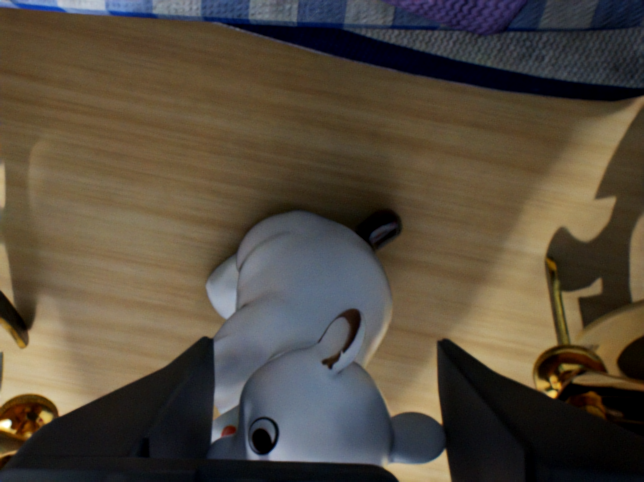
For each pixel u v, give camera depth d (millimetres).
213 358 218
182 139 252
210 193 258
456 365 190
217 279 260
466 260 264
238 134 251
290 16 153
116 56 243
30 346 280
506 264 264
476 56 195
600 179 253
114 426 156
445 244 262
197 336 277
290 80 244
